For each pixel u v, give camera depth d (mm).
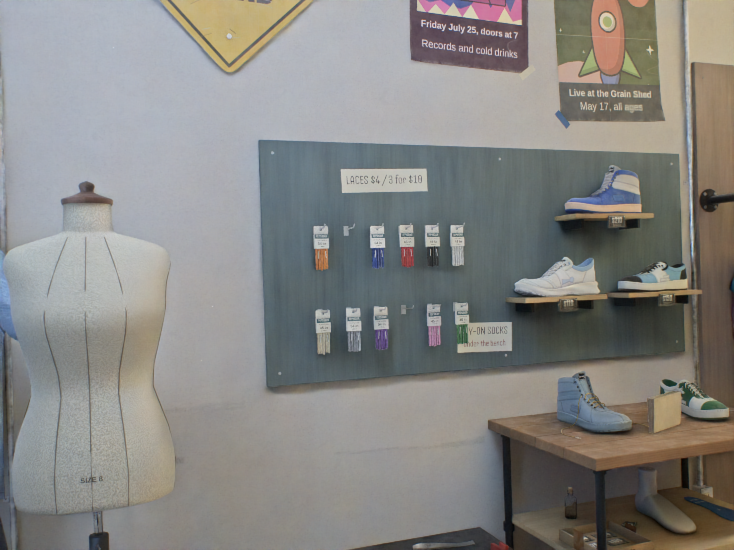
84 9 2027
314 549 2250
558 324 2537
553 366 2555
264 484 2196
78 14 2021
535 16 2537
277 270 2191
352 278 2274
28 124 1976
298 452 2234
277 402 2212
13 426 1946
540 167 2515
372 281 2297
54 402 1558
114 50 2054
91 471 1546
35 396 1577
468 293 2415
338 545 2277
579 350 2567
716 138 2794
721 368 2797
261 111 2199
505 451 2420
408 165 2342
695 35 2785
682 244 2758
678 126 2754
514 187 2479
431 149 2371
